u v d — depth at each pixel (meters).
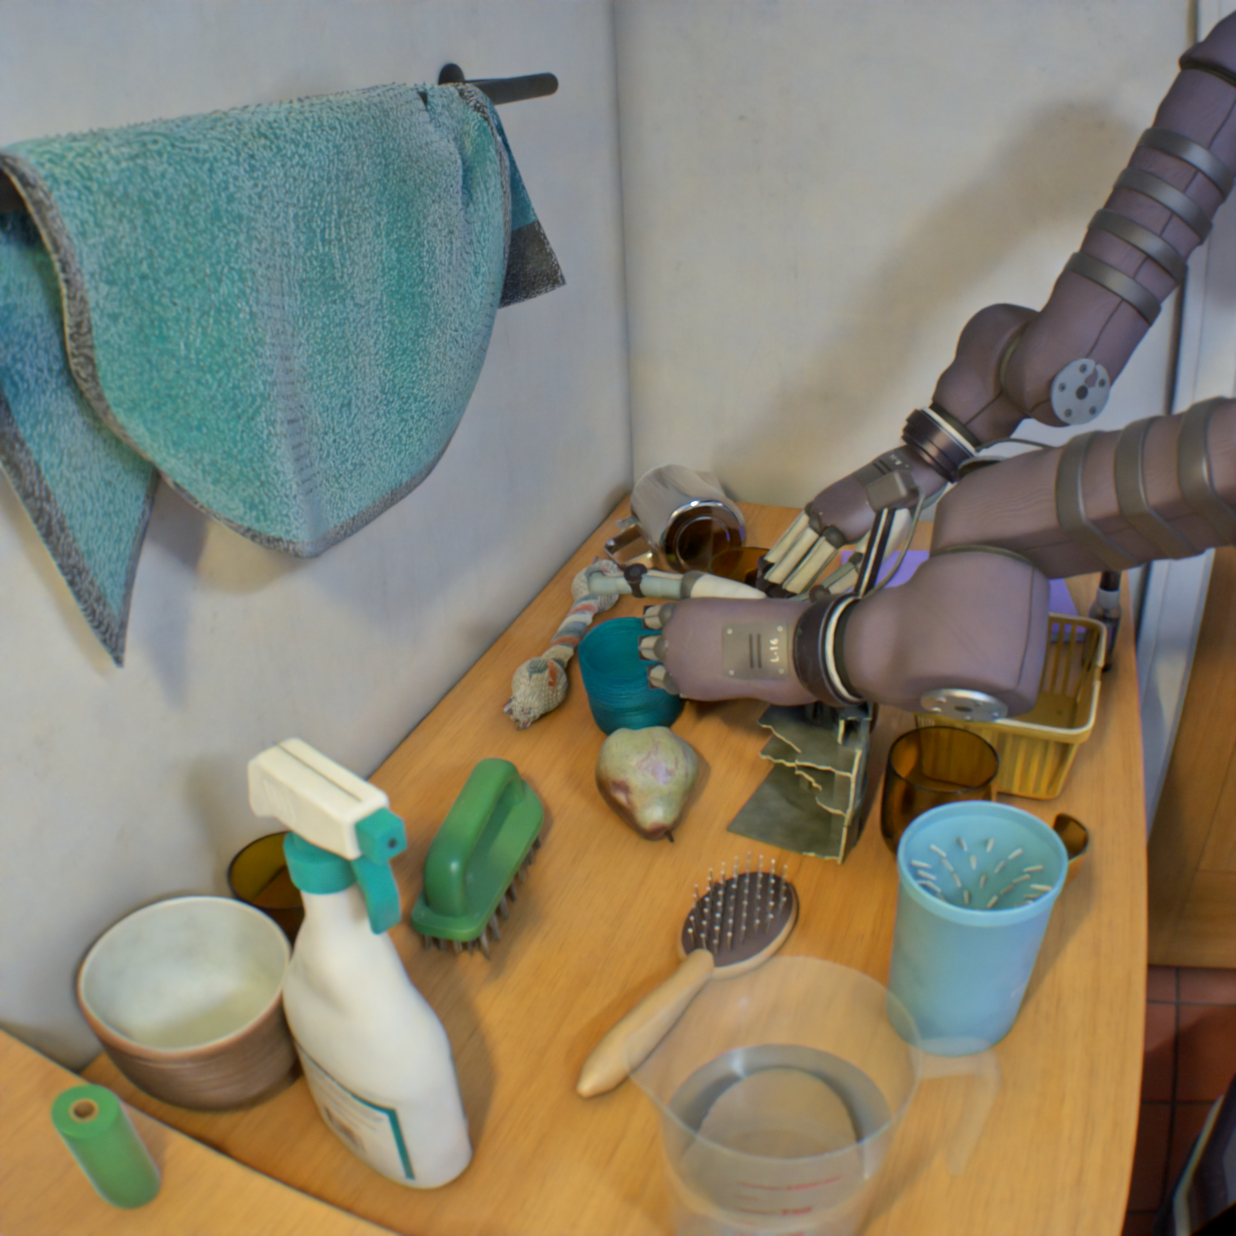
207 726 0.671
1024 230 1.124
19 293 0.448
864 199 1.185
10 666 0.523
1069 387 0.702
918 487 0.615
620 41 1.243
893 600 0.571
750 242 1.250
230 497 0.516
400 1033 0.452
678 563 1.102
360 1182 0.481
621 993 0.618
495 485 1.037
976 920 0.499
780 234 1.233
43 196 0.413
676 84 1.232
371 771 0.858
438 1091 0.459
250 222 0.522
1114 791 0.749
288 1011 0.490
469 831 0.661
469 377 0.713
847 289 1.220
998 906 0.586
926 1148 0.479
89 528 0.497
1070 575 0.554
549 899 0.704
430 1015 0.471
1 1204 0.335
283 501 0.543
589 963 0.644
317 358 0.590
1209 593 1.204
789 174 1.210
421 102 0.676
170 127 0.483
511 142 1.021
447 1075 0.464
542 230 0.812
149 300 0.475
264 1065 0.506
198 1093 0.488
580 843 0.759
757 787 0.804
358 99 0.607
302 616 0.765
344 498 0.619
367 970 0.455
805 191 1.208
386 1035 0.449
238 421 0.518
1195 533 0.481
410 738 0.893
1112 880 0.659
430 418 0.679
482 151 0.722
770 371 1.284
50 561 0.549
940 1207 0.438
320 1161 0.494
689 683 0.648
